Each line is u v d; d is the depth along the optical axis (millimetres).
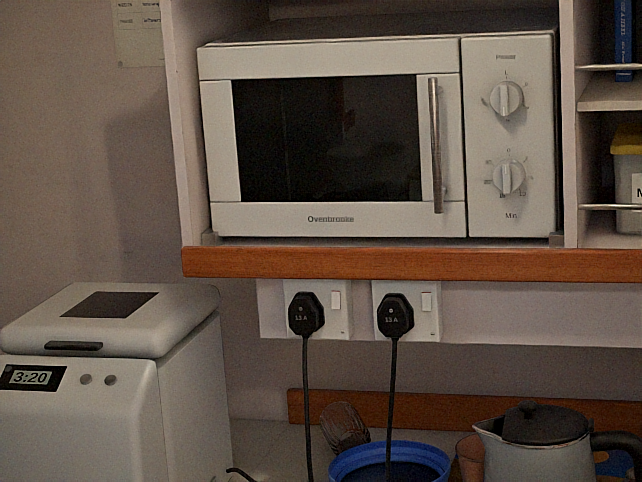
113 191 2231
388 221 1729
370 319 1774
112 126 2200
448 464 1945
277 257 1730
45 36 2191
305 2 2058
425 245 1739
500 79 1643
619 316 1682
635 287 1667
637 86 1703
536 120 1644
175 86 1719
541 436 1564
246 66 1727
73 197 2254
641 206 1610
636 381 2073
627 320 1680
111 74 2177
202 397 1894
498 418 1650
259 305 1812
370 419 2188
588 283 1681
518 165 1649
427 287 1706
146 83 2164
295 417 2224
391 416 1739
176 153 1743
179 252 2227
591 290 1683
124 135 2199
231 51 1727
